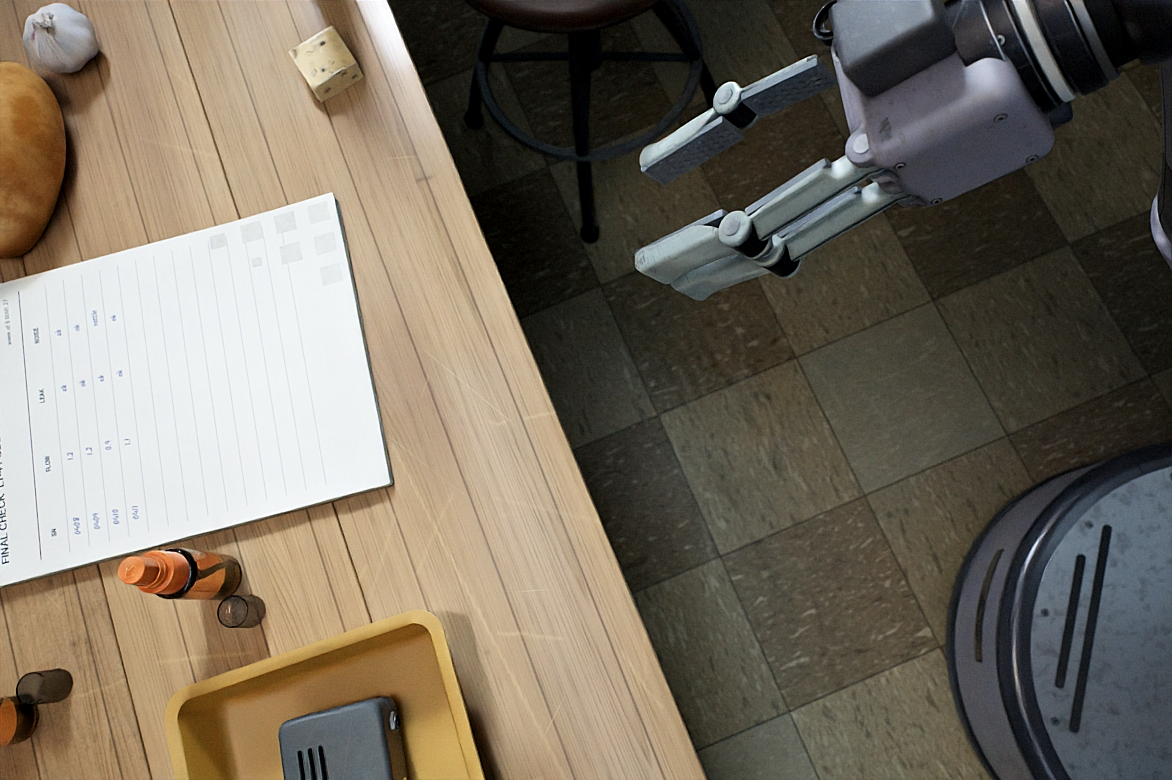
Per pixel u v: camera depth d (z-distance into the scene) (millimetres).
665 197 1421
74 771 549
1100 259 1343
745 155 1429
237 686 521
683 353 1354
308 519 578
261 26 677
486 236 1427
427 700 540
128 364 606
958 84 302
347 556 570
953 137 307
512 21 979
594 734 532
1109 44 291
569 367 1362
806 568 1261
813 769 1195
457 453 582
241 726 544
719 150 413
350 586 565
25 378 609
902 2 300
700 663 1240
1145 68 1415
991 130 305
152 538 574
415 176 635
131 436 593
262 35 674
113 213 645
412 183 634
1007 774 1049
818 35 350
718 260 394
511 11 961
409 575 564
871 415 1309
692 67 1273
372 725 503
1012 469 1275
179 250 625
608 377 1353
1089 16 286
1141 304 1321
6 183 601
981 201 1380
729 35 1486
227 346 604
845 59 311
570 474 573
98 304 619
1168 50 285
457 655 549
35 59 654
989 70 296
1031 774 956
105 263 626
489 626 552
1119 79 1414
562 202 1432
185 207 642
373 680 546
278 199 638
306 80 662
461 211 625
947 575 1245
